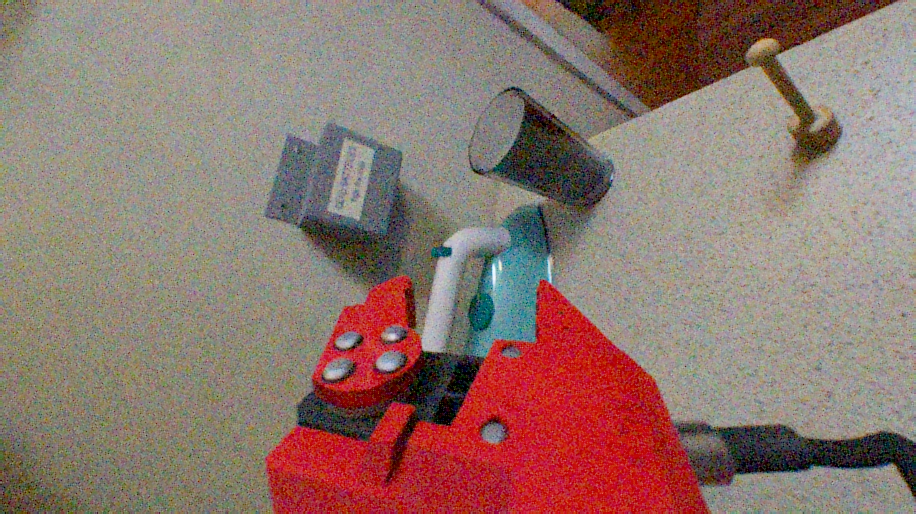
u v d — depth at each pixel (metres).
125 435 0.281
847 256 0.190
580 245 0.356
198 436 0.307
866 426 0.170
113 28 0.303
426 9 0.497
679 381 0.247
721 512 0.210
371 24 0.445
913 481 0.053
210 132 0.335
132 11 0.312
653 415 0.051
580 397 0.053
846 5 0.886
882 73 0.195
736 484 0.207
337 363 0.060
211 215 0.329
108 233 0.288
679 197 0.278
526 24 0.594
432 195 0.470
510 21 0.587
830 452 0.057
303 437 0.056
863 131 0.196
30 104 0.271
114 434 0.278
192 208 0.321
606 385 0.055
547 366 0.061
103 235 0.286
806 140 0.206
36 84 0.274
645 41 1.421
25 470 0.250
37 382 0.258
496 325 0.335
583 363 0.061
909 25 0.190
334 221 0.331
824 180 0.205
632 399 0.052
